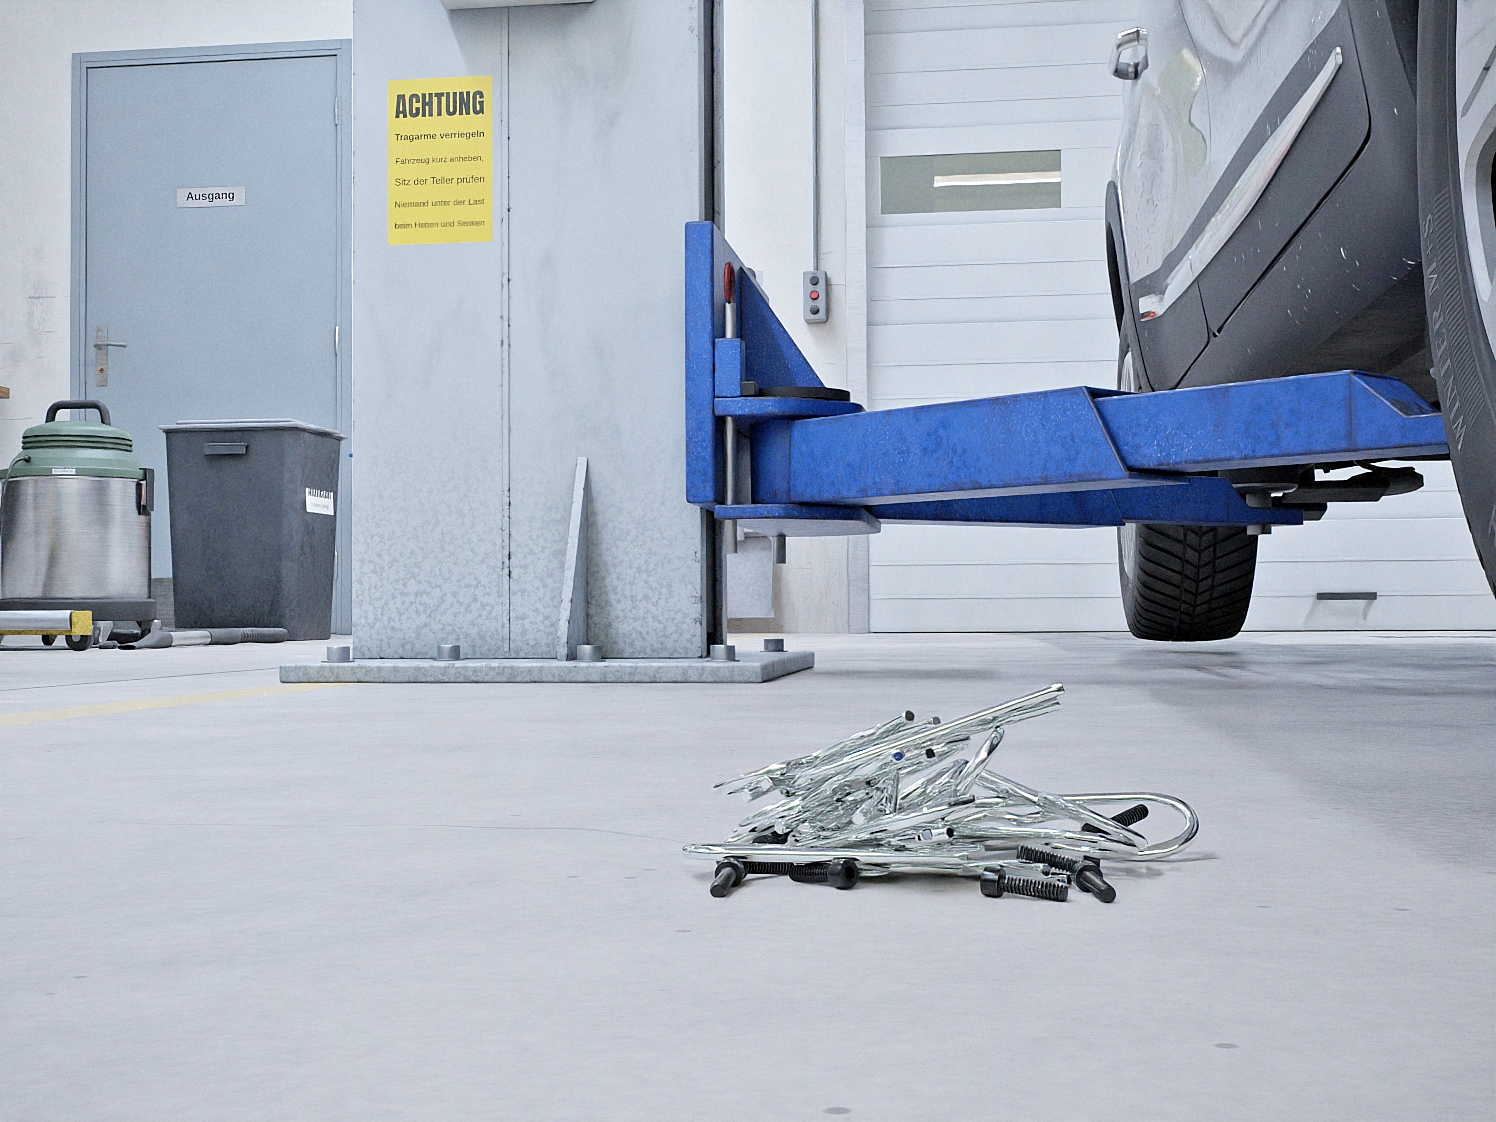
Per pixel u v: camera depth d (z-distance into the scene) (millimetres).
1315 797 723
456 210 2124
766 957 396
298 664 1958
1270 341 1866
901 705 1436
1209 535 2968
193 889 499
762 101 6140
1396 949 401
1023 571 5756
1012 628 5756
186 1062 307
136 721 1281
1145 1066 300
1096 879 474
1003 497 2407
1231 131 2001
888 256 5916
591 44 2107
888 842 494
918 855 493
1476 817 651
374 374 2133
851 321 5847
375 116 2142
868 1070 299
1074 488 1729
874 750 514
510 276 2113
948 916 448
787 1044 317
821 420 1901
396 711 1391
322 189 6358
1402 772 830
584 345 2098
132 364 6440
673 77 2092
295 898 482
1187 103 2446
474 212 2121
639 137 2096
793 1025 331
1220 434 1543
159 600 6401
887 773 512
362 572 2129
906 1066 301
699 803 714
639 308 2090
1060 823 641
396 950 407
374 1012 344
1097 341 5790
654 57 2096
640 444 2086
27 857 567
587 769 871
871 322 5918
